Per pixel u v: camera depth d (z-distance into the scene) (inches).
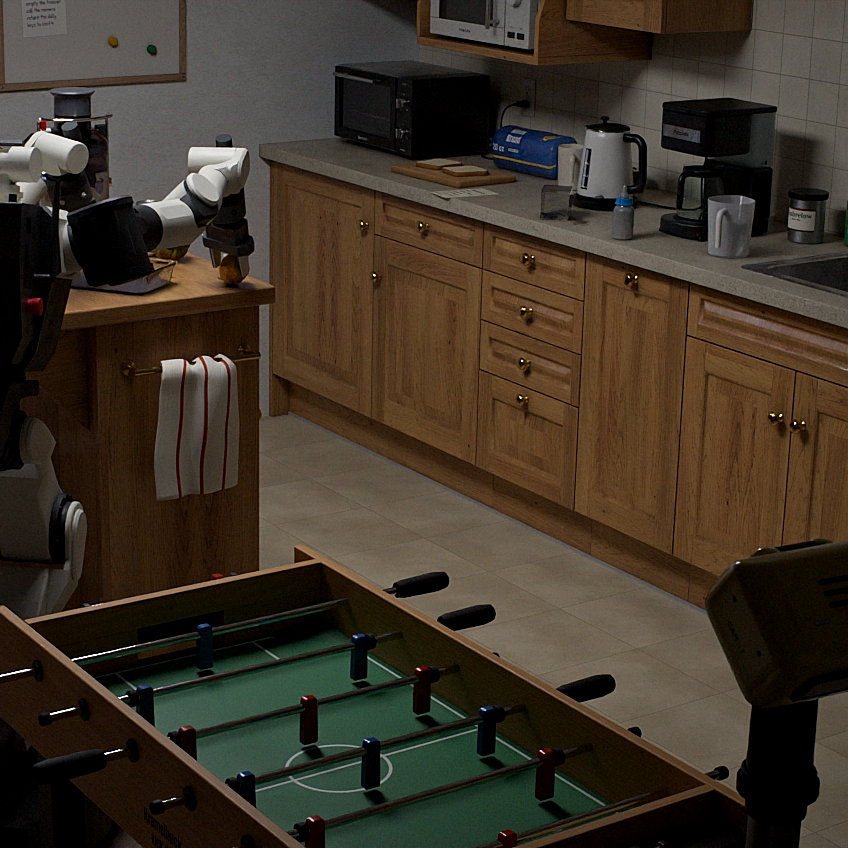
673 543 199.73
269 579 125.51
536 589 206.54
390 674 121.13
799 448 182.74
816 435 180.94
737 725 176.20
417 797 100.31
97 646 119.55
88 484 168.99
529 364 214.85
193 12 242.95
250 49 248.72
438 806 104.96
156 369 164.87
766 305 183.62
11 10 229.16
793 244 200.05
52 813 118.61
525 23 217.87
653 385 198.70
